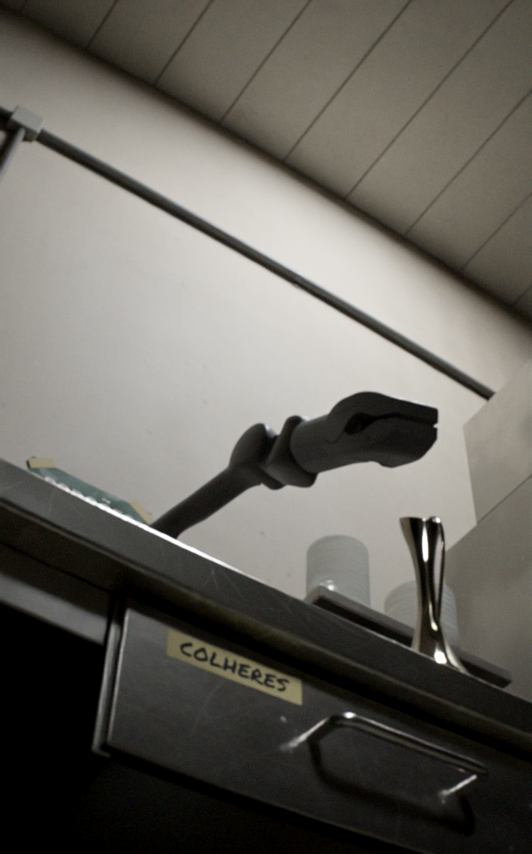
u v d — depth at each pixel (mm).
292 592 1764
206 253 2268
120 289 2011
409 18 2480
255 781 686
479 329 2831
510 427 1974
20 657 791
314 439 1253
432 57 2548
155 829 733
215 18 2504
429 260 2924
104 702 671
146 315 2007
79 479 1642
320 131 2709
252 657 756
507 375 2756
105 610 720
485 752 833
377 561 1946
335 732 755
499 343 2852
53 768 691
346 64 2576
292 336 2257
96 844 756
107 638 709
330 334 2353
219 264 2270
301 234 2575
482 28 2483
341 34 2520
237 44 2551
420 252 2922
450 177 2780
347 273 2584
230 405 1983
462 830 763
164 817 719
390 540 2009
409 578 1970
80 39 2549
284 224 2557
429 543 1025
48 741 726
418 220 2878
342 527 1949
